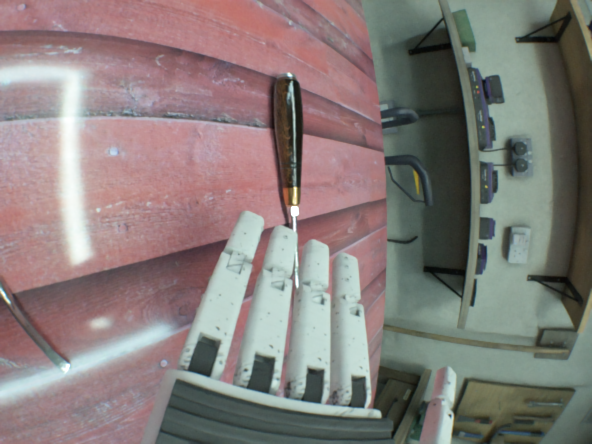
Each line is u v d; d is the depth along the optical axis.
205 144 0.169
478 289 0.896
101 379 0.105
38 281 0.084
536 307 0.714
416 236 1.038
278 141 0.214
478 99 0.592
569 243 0.601
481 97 0.589
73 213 0.101
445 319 1.011
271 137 0.221
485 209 0.838
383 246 0.474
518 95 0.647
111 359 0.113
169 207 0.150
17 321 0.067
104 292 0.115
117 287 0.122
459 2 0.664
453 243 0.950
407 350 1.162
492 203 0.815
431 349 1.072
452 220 0.939
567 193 0.588
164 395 0.051
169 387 0.053
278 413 0.055
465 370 0.953
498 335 0.839
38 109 0.078
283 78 0.202
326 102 0.294
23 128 0.073
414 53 0.870
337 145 0.317
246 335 0.084
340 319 0.107
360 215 0.378
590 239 0.450
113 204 0.121
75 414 0.085
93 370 0.102
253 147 0.205
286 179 0.220
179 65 0.144
